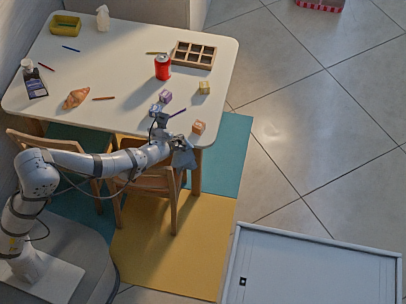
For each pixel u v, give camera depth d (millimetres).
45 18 2291
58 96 1978
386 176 2390
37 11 2203
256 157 2438
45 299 1730
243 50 2831
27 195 1223
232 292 1312
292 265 1355
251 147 2469
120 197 2136
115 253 2151
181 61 2052
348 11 3022
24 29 2121
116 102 1966
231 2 3051
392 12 3024
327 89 2682
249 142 2485
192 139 1874
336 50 2842
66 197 2296
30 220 1354
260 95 2652
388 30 2938
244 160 2421
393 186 2360
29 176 1190
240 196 2319
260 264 1355
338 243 1377
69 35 2149
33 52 2106
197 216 2253
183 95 1990
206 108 1956
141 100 1973
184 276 2100
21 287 1751
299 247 1384
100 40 2150
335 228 2237
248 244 1387
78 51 2105
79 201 2286
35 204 1278
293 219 2258
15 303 1731
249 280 1331
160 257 2145
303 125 2548
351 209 2290
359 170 2406
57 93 1986
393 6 3053
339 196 2326
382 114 2595
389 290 1321
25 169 1197
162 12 2337
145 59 2094
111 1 2347
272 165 2414
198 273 2108
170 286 2076
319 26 2947
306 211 2281
